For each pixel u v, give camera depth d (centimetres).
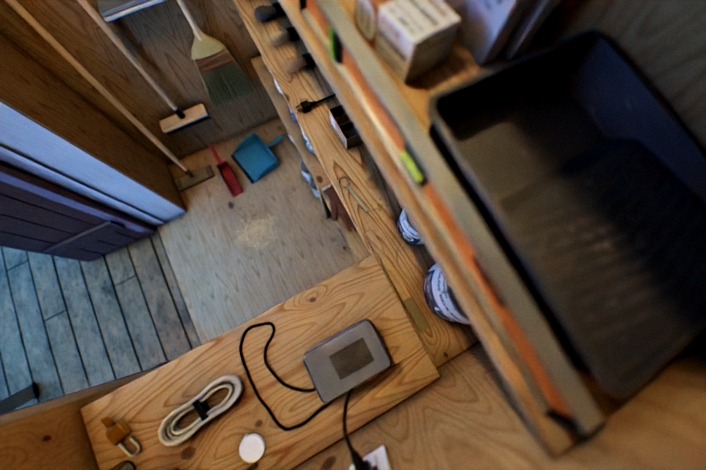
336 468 45.6
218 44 111.8
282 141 172.0
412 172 28.6
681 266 25.5
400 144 30.1
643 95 29.3
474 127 33.4
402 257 70.4
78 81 101.9
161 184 142.8
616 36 30.5
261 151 169.2
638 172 29.6
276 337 58.7
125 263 149.7
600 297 24.7
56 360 136.1
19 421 43.2
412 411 51.2
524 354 26.3
